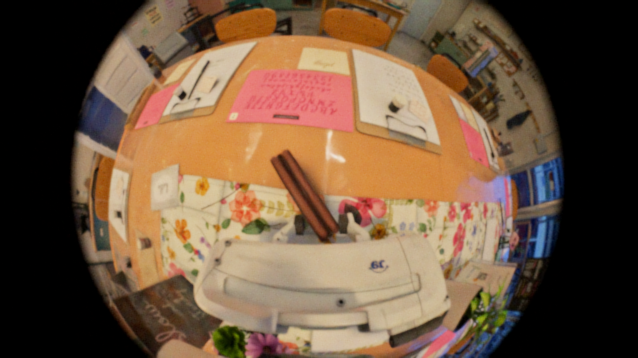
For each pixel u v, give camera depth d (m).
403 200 0.219
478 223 0.230
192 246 0.165
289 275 0.081
